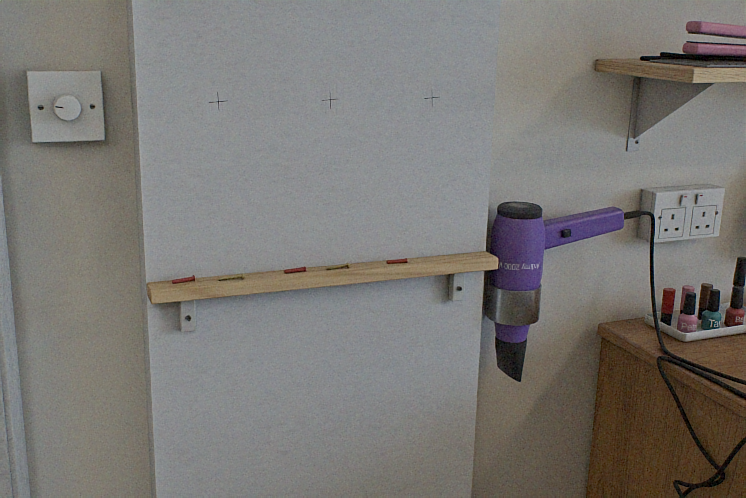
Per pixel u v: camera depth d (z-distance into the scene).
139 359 1.200
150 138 1.071
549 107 1.344
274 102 1.118
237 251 1.150
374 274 1.191
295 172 1.153
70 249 1.127
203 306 1.152
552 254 1.418
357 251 1.217
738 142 1.505
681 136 1.455
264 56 1.098
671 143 1.451
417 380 1.310
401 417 1.316
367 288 1.238
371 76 1.158
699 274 1.550
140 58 1.042
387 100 1.176
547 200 1.387
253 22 1.082
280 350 1.211
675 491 1.334
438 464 1.365
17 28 1.038
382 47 1.153
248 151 1.121
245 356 1.194
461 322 1.313
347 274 1.175
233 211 1.134
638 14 1.361
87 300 1.152
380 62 1.158
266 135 1.125
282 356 1.215
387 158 1.198
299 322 1.211
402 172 1.212
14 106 1.059
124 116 1.110
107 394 1.196
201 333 1.161
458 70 1.204
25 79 1.055
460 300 1.285
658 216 1.431
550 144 1.362
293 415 1.245
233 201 1.131
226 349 1.180
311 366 1.236
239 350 1.188
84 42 1.070
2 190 1.078
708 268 1.554
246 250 1.155
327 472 1.292
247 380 1.204
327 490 1.300
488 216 1.353
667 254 1.510
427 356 1.306
